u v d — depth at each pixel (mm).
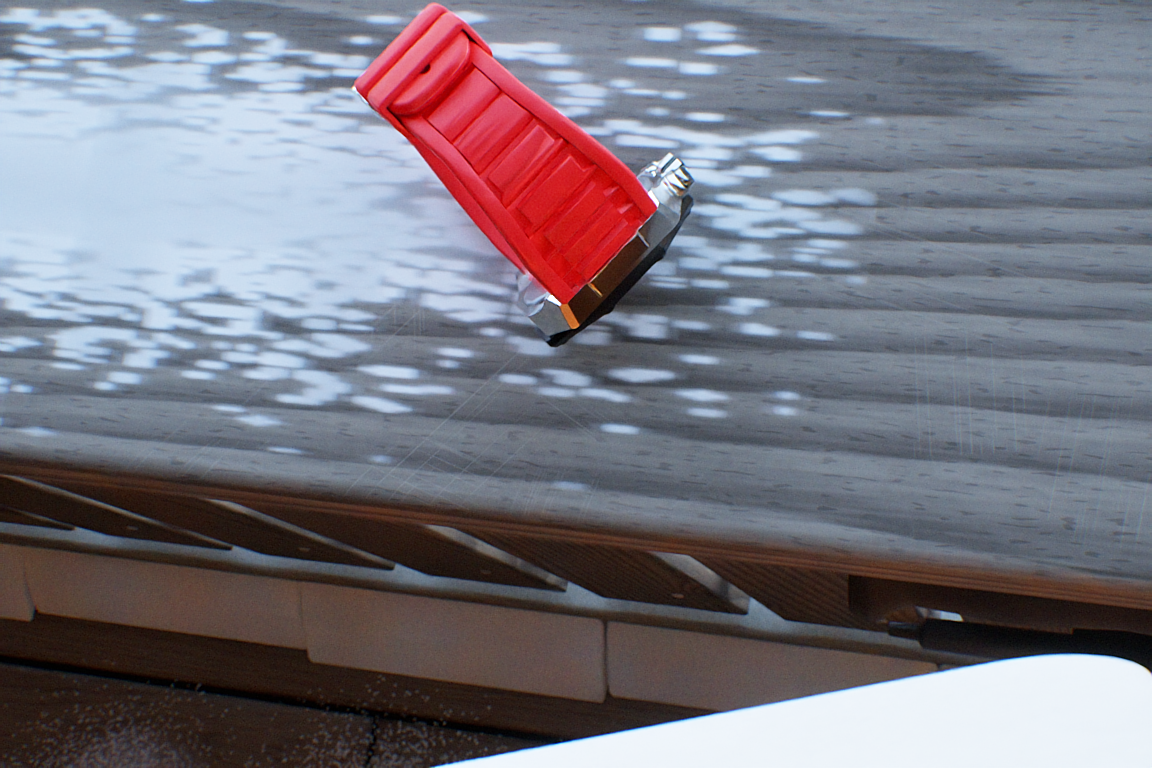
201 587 1558
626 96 449
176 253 469
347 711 1549
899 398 418
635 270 399
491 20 462
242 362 459
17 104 489
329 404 451
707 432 427
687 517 424
